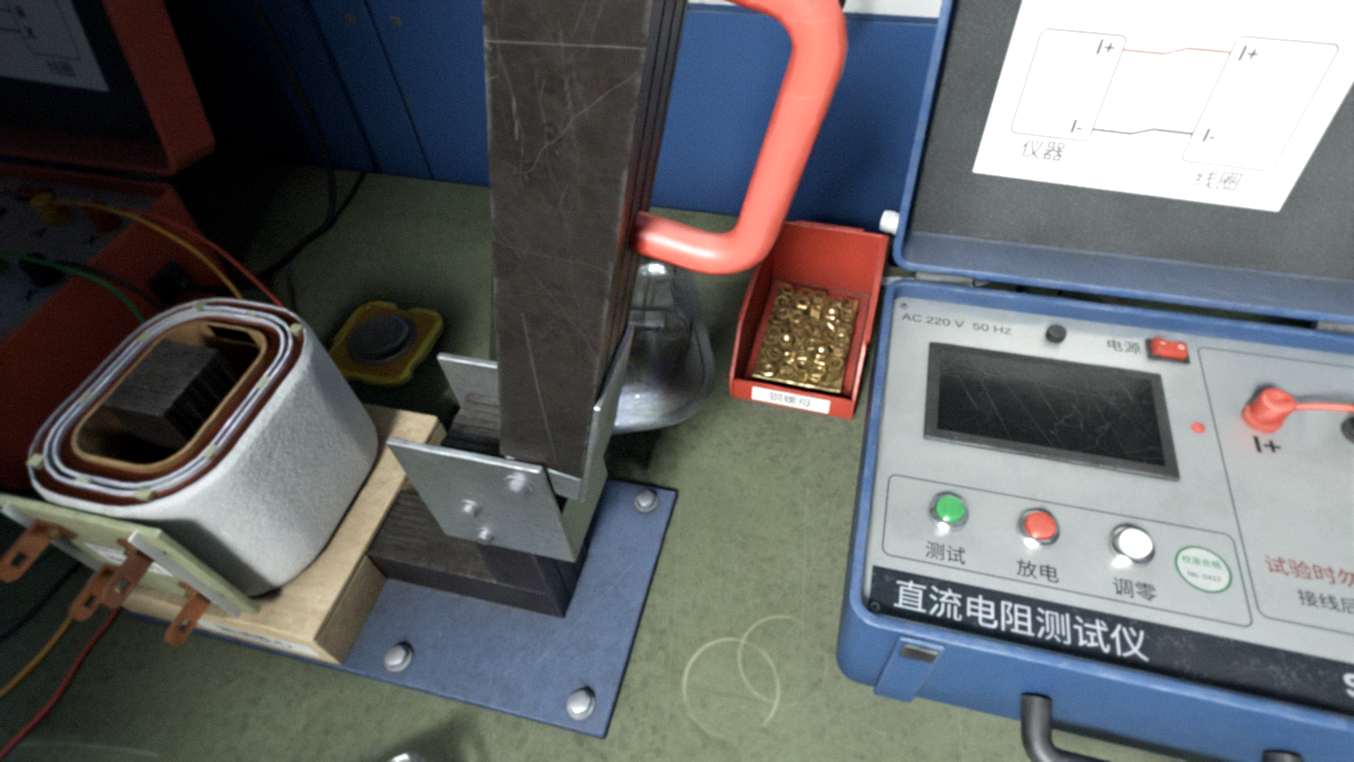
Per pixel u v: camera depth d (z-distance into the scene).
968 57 0.499
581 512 0.408
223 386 0.444
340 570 0.487
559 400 0.296
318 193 0.845
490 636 0.503
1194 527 0.429
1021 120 0.513
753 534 0.549
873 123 0.688
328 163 0.771
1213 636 0.390
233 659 0.511
